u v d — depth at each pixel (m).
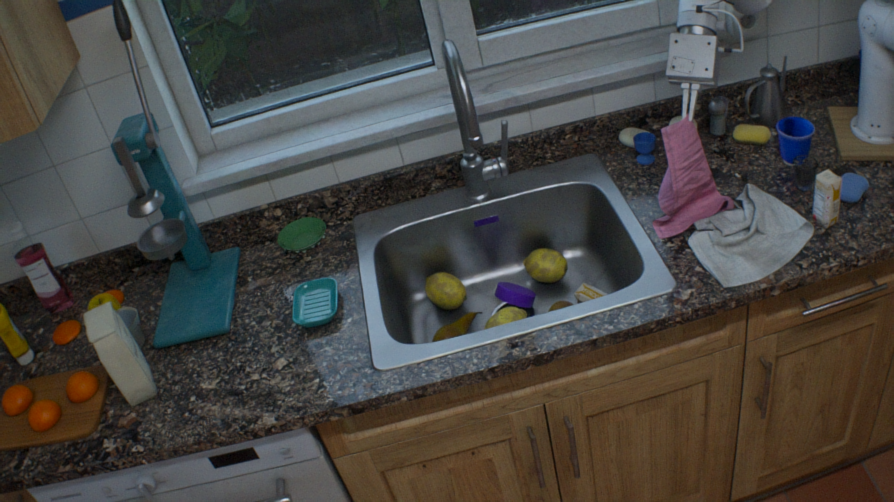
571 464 1.614
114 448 1.361
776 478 1.818
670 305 1.365
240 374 1.451
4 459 1.386
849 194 1.456
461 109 1.597
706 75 1.353
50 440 1.387
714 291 1.368
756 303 1.426
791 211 1.474
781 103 1.697
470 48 1.729
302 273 1.651
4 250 1.745
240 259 1.737
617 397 1.511
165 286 1.718
